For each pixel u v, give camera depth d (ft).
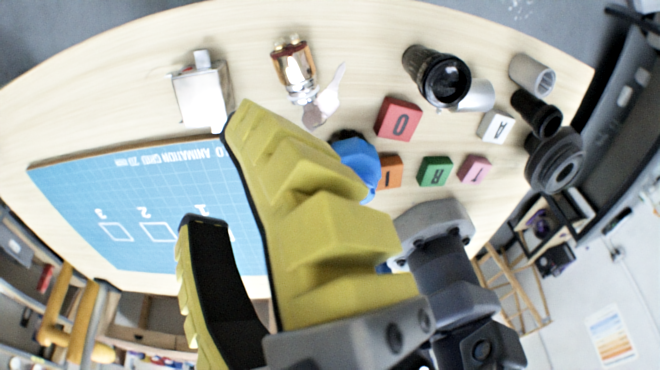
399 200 1.137
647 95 2.338
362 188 0.185
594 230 3.148
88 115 0.586
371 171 0.713
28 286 2.794
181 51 0.542
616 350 2.752
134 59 0.514
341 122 0.800
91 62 0.466
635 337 2.306
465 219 1.076
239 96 0.682
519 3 2.314
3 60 1.331
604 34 2.339
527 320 6.470
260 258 1.306
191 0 2.101
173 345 4.295
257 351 0.181
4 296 1.960
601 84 3.238
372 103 0.758
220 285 0.243
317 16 0.543
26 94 0.419
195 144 0.733
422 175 0.964
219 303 0.220
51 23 1.489
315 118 0.729
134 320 6.039
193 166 0.797
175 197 0.893
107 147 0.700
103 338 3.760
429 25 0.575
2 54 1.257
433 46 0.624
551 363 5.012
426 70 0.495
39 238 3.502
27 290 2.727
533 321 6.393
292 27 0.557
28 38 1.409
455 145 0.924
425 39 0.607
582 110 3.823
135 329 4.331
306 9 0.525
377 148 0.897
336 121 0.795
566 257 4.948
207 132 0.753
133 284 1.623
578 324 4.413
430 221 1.076
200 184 0.862
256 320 0.230
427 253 1.099
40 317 2.671
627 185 2.395
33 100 0.449
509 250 8.367
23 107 0.443
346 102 0.747
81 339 1.322
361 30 0.582
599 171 4.241
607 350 3.050
